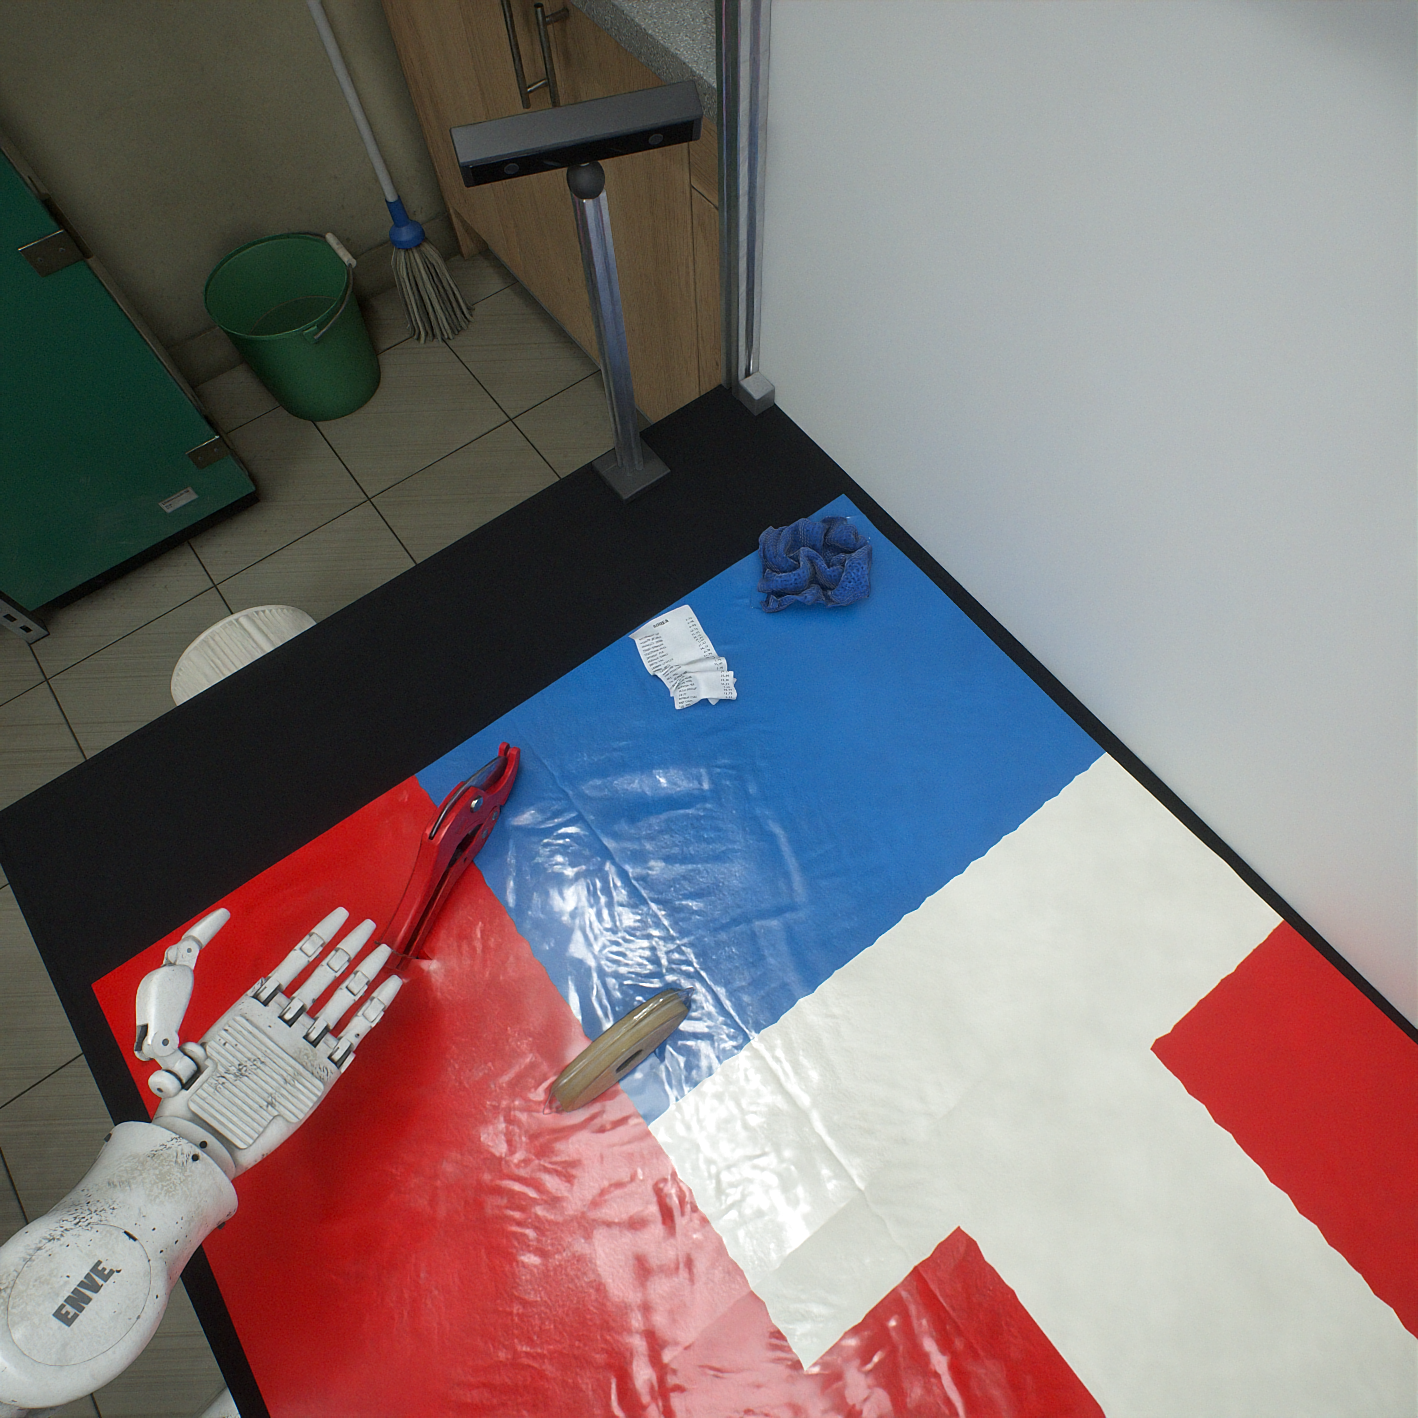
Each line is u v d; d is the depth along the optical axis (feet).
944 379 2.425
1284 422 1.702
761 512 3.068
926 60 1.896
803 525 2.934
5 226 3.871
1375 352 1.501
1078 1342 2.104
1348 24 1.284
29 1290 1.292
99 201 5.289
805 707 2.769
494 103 4.858
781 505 3.078
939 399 2.490
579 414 6.277
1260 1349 2.092
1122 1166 2.248
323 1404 2.086
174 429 5.012
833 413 2.975
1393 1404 2.046
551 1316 2.146
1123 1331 2.111
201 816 2.670
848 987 2.434
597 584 2.966
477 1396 2.086
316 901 2.558
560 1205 2.239
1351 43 1.293
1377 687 1.867
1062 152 1.760
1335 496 1.703
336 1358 2.121
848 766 2.689
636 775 2.691
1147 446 1.997
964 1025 2.389
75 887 2.592
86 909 2.565
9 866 2.621
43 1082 4.591
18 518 4.849
